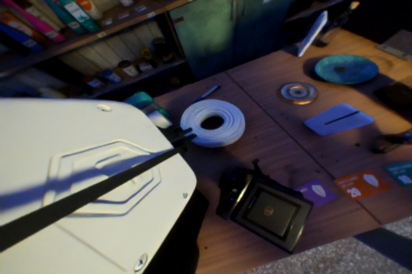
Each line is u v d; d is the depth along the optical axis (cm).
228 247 21.7
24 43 70.5
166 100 38.4
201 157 29.1
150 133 7.0
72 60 105.2
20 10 60.4
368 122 17.4
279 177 24.6
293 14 107.8
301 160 25.2
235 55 121.9
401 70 29.0
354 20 34.5
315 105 29.3
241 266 20.5
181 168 7.8
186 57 105.7
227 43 106.4
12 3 58.0
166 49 98.8
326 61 32.6
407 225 79.2
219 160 28.1
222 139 24.3
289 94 30.9
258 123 30.0
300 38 148.4
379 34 32.2
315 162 24.6
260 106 31.9
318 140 26.1
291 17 107.0
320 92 30.4
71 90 121.4
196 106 28.6
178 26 82.1
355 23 34.6
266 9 90.9
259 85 34.5
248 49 120.3
